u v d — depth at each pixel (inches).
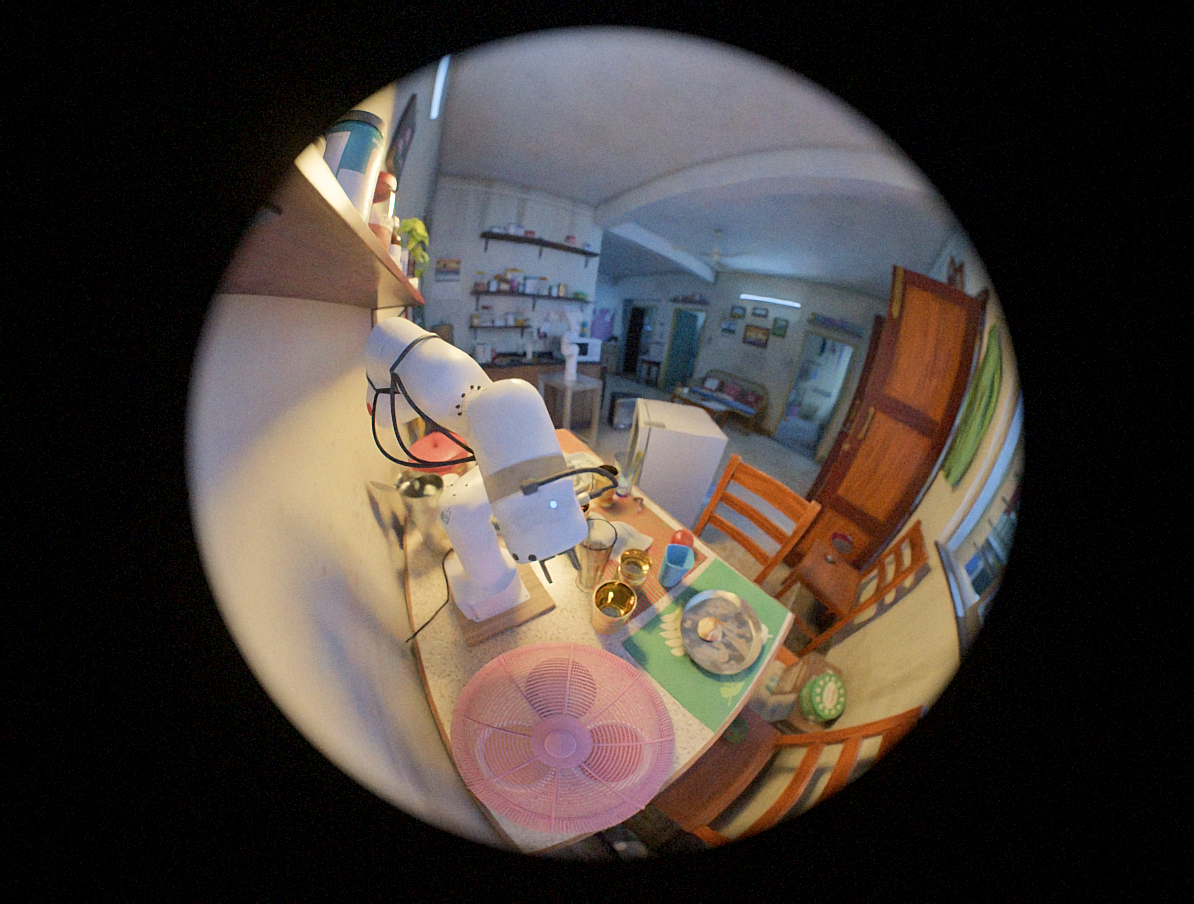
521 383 7.59
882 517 29.85
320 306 6.96
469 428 7.11
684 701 9.92
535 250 80.33
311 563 4.94
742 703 9.07
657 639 14.55
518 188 60.07
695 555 22.65
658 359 222.16
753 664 11.75
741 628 14.87
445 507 10.50
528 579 17.92
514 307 88.89
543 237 78.76
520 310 91.09
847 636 22.30
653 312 408.86
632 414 117.93
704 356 181.16
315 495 6.83
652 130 28.52
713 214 69.44
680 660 12.89
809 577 30.61
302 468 6.05
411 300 16.51
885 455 29.20
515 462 6.63
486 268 73.51
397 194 14.11
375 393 8.30
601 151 40.52
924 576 11.86
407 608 13.80
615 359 259.24
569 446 40.78
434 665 9.69
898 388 24.77
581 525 7.55
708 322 169.50
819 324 99.53
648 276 204.10
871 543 31.53
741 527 66.61
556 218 76.40
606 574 19.98
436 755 3.92
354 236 2.61
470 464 32.28
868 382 50.66
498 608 14.44
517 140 32.42
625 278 229.15
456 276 68.23
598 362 107.43
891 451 27.90
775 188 31.37
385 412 9.28
